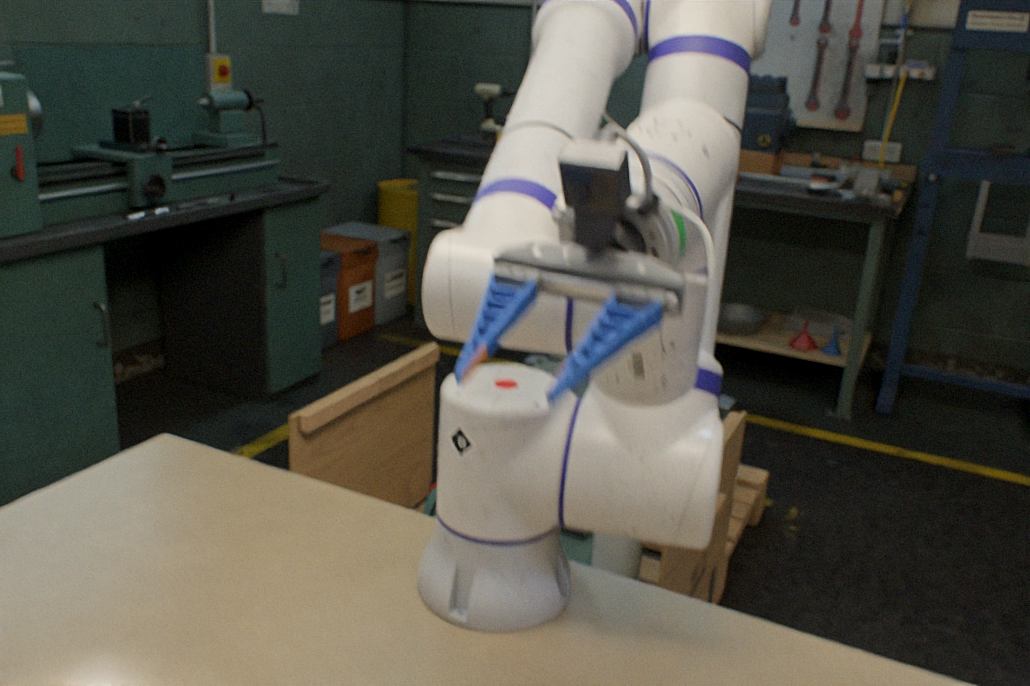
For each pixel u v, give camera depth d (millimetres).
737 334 4033
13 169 2504
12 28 2955
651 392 833
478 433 1076
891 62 3903
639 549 1749
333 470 2161
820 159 4162
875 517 2960
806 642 1152
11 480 2570
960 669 2257
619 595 1224
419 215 4350
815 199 3514
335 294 4111
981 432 3675
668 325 794
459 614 1153
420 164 4274
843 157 4051
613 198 613
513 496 1093
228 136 3316
